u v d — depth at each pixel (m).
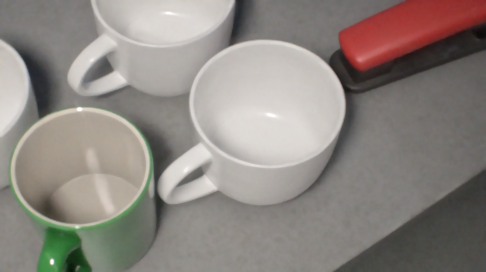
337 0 0.698
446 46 0.674
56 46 0.671
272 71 0.610
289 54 0.588
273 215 0.618
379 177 0.633
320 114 0.614
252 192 0.579
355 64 0.630
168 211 0.617
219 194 0.623
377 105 0.658
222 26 0.591
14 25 0.678
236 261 0.603
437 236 1.395
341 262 0.605
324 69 0.576
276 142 0.635
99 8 0.615
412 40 0.626
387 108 0.658
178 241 0.607
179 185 0.625
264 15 0.689
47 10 0.685
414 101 0.661
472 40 0.677
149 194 0.532
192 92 0.562
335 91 0.574
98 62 0.666
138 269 0.598
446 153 0.643
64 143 0.570
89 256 0.552
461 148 0.646
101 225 0.509
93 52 0.586
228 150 0.631
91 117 0.547
